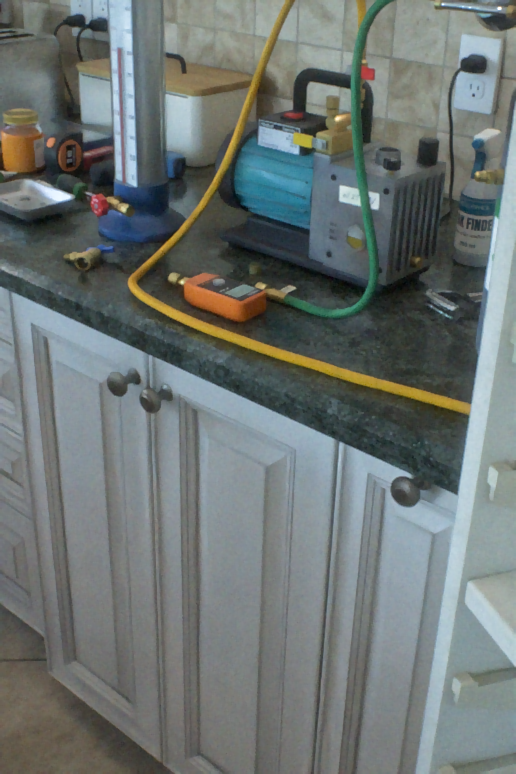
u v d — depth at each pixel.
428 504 0.990
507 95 1.491
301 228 1.314
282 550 1.189
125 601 1.485
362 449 0.981
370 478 1.030
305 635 1.205
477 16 0.931
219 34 1.833
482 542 0.731
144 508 1.347
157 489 1.304
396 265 1.219
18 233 1.413
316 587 1.157
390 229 1.180
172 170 1.660
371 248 1.114
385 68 1.619
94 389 1.323
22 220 1.465
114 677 1.577
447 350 1.107
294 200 1.270
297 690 1.256
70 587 1.592
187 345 1.115
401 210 1.184
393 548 1.045
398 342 1.122
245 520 1.200
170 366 1.199
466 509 0.718
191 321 1.132
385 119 1.654
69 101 2.193
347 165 1.200
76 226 1.446
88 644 1.597
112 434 1.345
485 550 0.736
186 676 1.424
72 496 1.463
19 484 1.698
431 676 0.814
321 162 1.217
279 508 1.162
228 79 1.750
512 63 1.467
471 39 1.480
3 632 1.972
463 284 1.285
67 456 1.432
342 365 1.066
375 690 1.155
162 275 1.283
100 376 1.313
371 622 1.126
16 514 1.715
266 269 1.313
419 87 1.588
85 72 1.838
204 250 1.370
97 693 1.638
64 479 1.473
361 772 1.234
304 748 1.291
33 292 1.284
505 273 0.627
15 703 1.806
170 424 1.239
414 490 0.954
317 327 1.152
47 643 1.699
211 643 1.348
